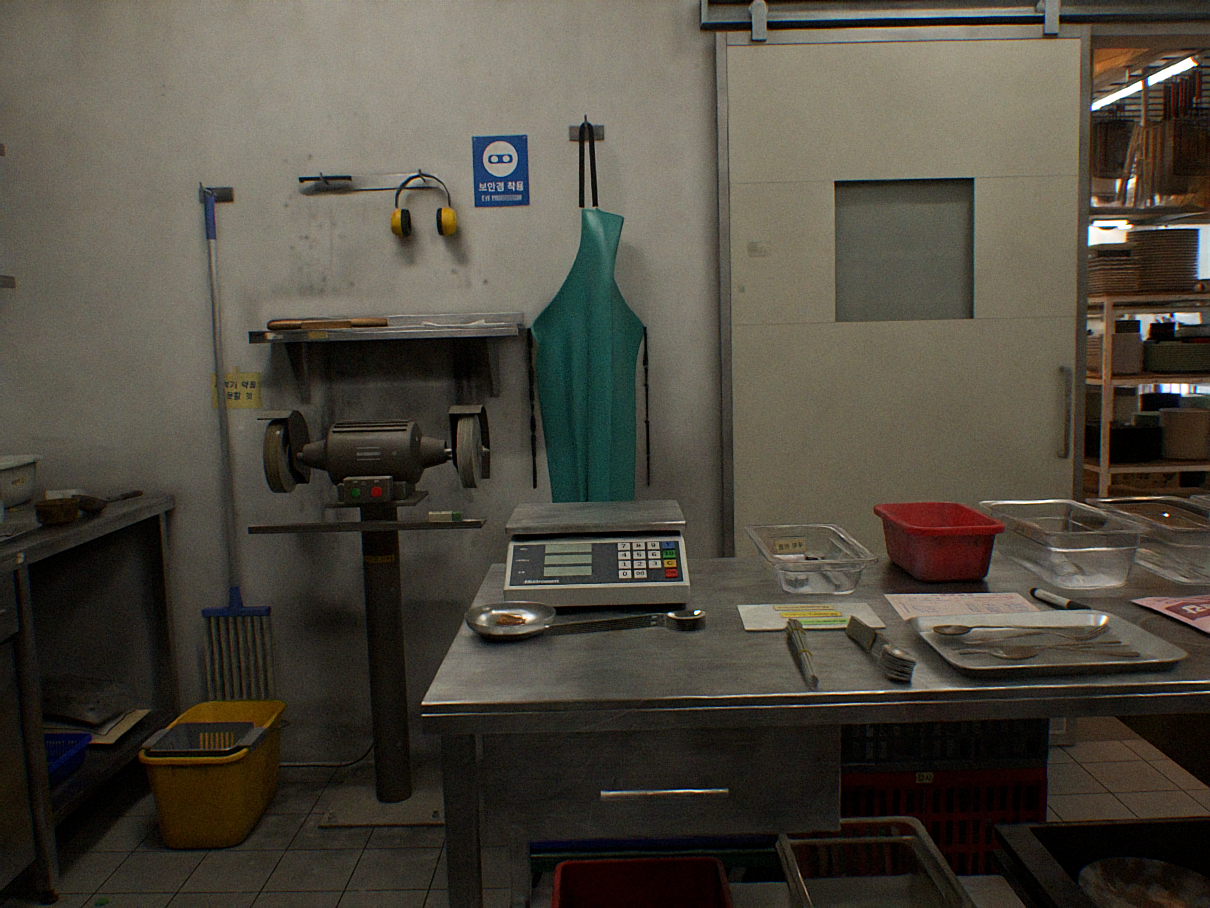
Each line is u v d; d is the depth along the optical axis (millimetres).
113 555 3044
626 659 1334
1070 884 1591
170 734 2667
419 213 2926
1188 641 1333
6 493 2768
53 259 2947
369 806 2772
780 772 1230
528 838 1262
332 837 2624
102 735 2753
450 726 1195
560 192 2917
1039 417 2934
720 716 1191
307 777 2997
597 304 2808
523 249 2936
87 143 2910
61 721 2773
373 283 2949
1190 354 4968
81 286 2955
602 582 1571
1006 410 2933
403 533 3030
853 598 1607
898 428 2941
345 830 2661
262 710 2911
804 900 1912
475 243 2935
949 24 2858
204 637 2990
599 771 1231
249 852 2553
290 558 3041
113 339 2972
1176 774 2836
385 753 2774
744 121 2848
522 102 2890
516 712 1193
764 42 2821
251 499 3022
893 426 2940
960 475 2955
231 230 2935
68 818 2758
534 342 2965
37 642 3075
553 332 2955
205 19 2870
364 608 3056
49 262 2948
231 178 2919
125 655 3078
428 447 2693
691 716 1192
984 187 2864
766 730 1224
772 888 1958
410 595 3051
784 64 2830
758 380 2928
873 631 1322
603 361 2804
